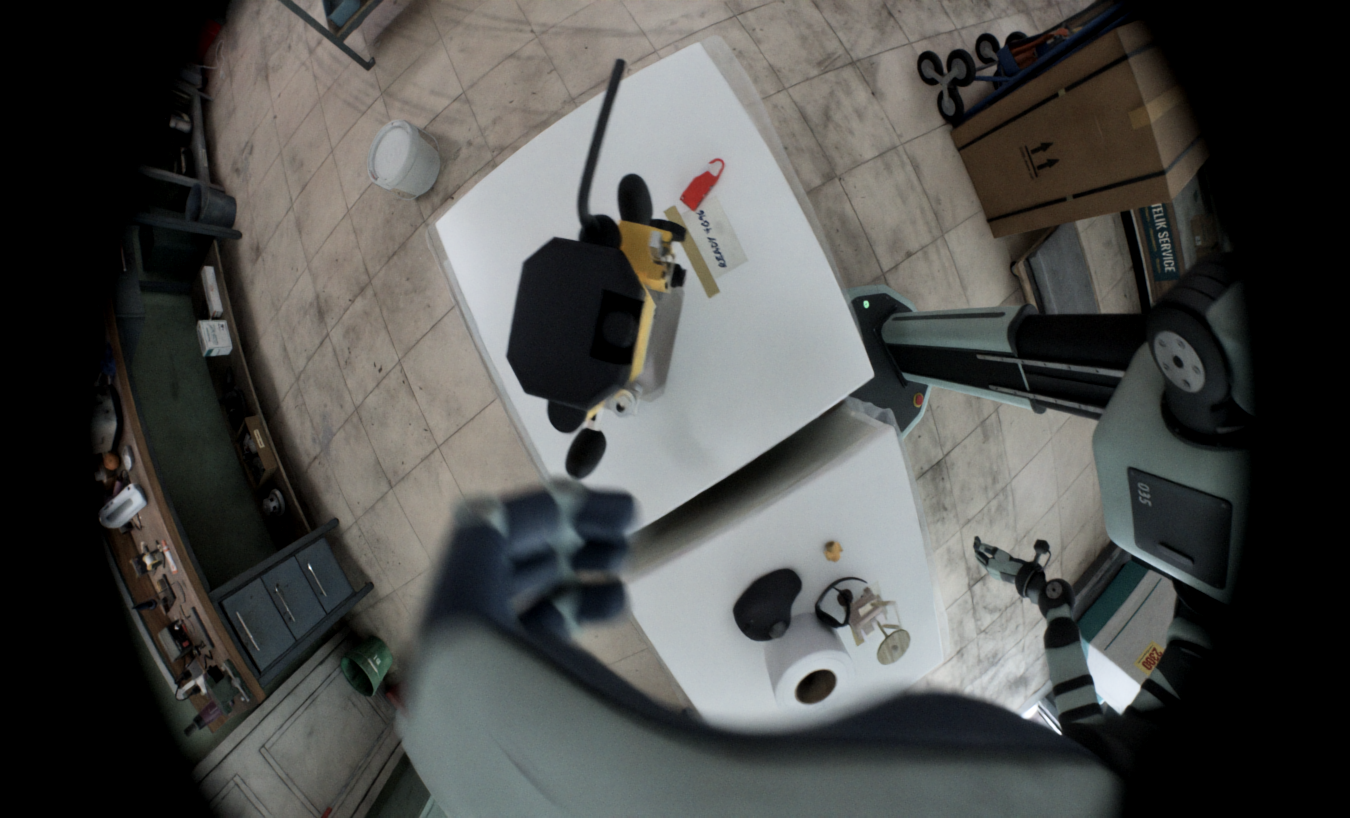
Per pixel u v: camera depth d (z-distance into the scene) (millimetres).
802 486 612
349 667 1481
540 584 90
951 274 1357
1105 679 1205
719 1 1199
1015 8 1105
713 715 681
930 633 657
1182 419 168
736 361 575
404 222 1340
